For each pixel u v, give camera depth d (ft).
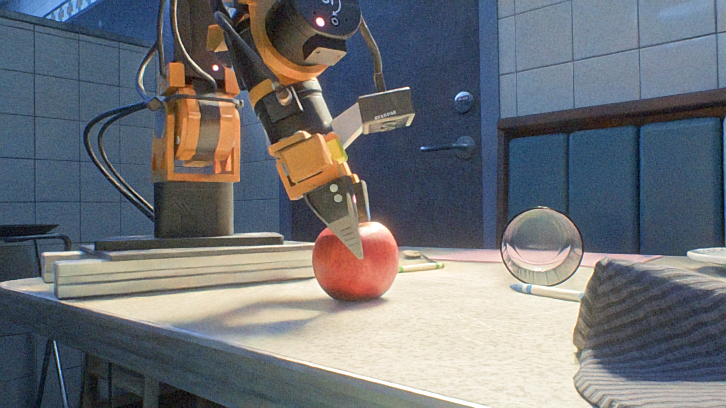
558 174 4.400
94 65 7.289
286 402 0.887
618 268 0.799
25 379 6.621
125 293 1.646
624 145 4.080
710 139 3.716
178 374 1.109
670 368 0.727
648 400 0.617
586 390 0.681
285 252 1.921
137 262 1.662
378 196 6.146
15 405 6.539
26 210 6.673
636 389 0.656
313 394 0.847
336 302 1.437
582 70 4.609
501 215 4.687
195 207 1.918
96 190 7.269
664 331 0.760
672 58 4.162
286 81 1.440
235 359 0.977
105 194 7.351
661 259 2.449
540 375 0.777
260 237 1.886
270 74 1.253
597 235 4.170
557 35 4.752
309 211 6.898
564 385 0.732
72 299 1.571
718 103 3.686
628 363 0.752
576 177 4.303
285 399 0.886
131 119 7.629
